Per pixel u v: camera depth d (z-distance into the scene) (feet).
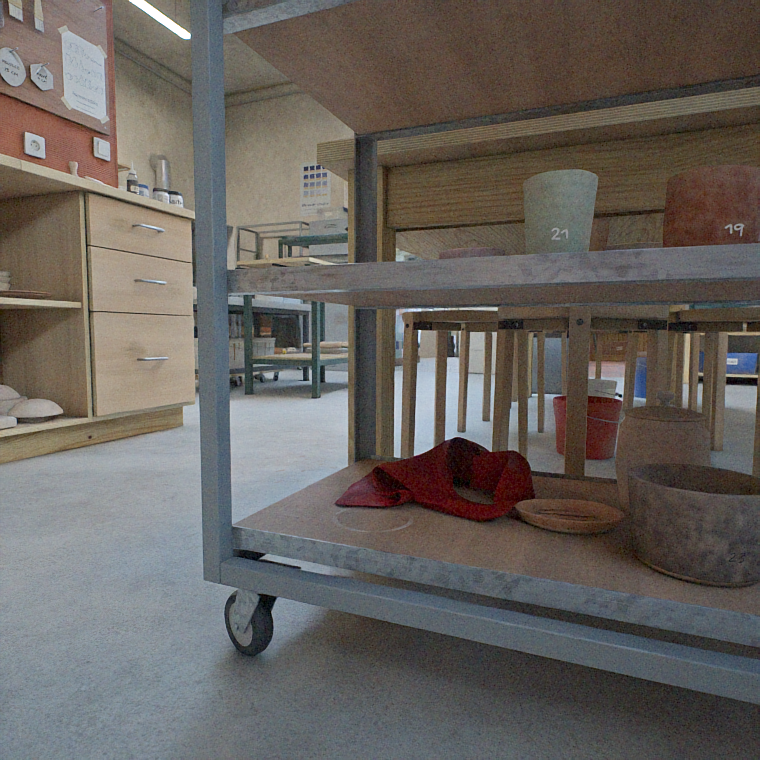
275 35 2.079
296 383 14.364
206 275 1.959
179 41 17.572
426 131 3.019
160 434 7.041
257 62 18.899
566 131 3.012
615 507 2.416
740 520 1.594
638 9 1.901
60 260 6.122
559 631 1.584
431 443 6.554
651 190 3.091
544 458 5.788
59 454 5.858
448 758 1.685
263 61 18.827
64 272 6.112
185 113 20.288
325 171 20.125
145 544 3.380
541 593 1.655
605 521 2.054
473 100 2.647
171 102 19.631
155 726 1.816
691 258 1.435
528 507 2.301
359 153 3.184
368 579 2.912
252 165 21.328
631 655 1.500
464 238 4.143
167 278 7.077
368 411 3.323
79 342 6.106
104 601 2.660
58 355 6.253
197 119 1.922
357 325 3.249
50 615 2.526
